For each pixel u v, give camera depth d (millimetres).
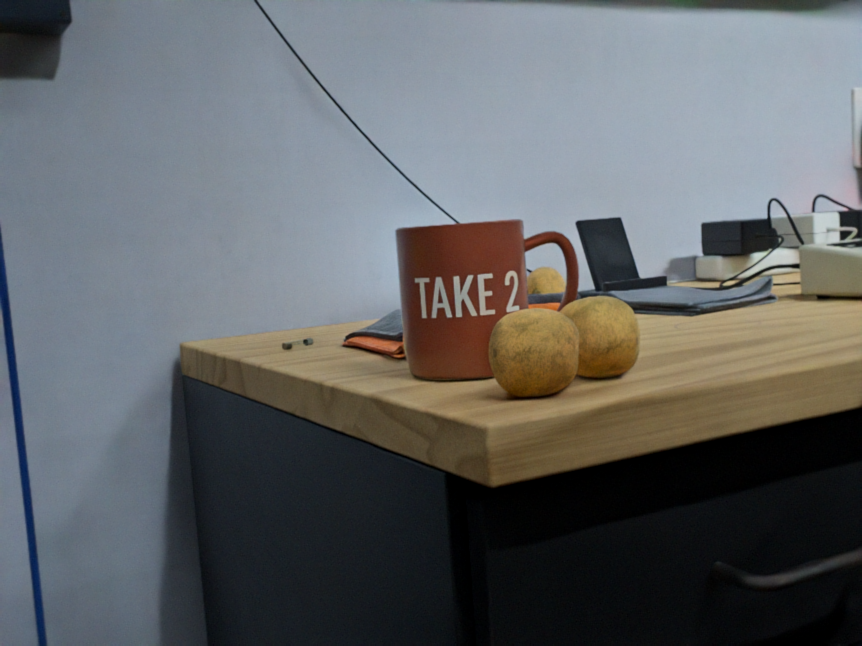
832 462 625
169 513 997
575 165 1212
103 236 953
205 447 931
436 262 597
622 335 561
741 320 817
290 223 1042
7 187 911
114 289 961
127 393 971
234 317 1018
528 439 484
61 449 945
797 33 1378
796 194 1394
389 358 741
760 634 602
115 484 971
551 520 524
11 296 918
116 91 952
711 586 581
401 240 615
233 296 1017
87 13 936
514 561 514
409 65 1098
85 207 944
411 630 572
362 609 634
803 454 612
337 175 1064
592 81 1217
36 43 917
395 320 814
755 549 597
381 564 600
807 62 1390
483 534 506
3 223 911
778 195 1378
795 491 610
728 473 583
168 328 987
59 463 945
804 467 613
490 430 474
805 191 1402
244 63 1010
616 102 1237
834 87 1418
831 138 1421
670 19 1270
